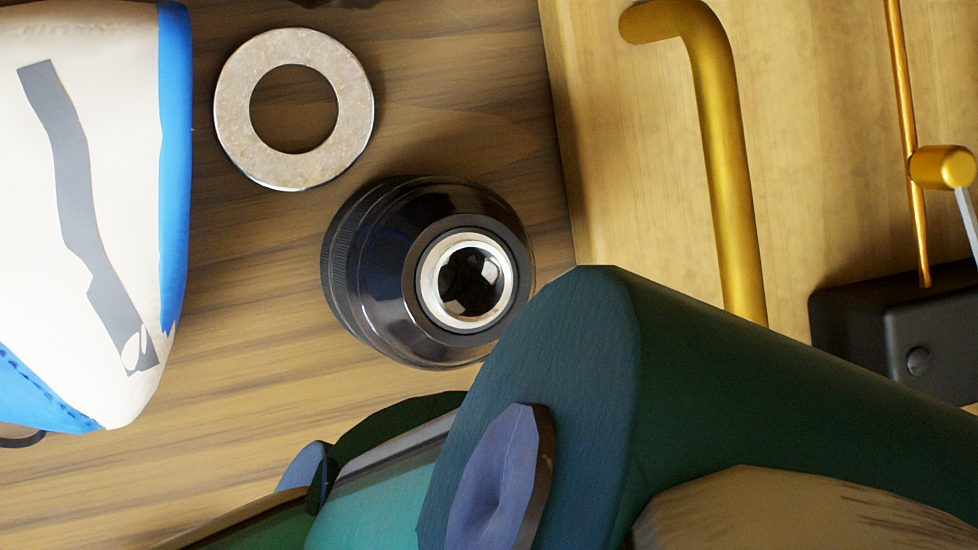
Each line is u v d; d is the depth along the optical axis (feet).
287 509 0.246
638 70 1.047
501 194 1.091
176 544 0.242
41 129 0.825
